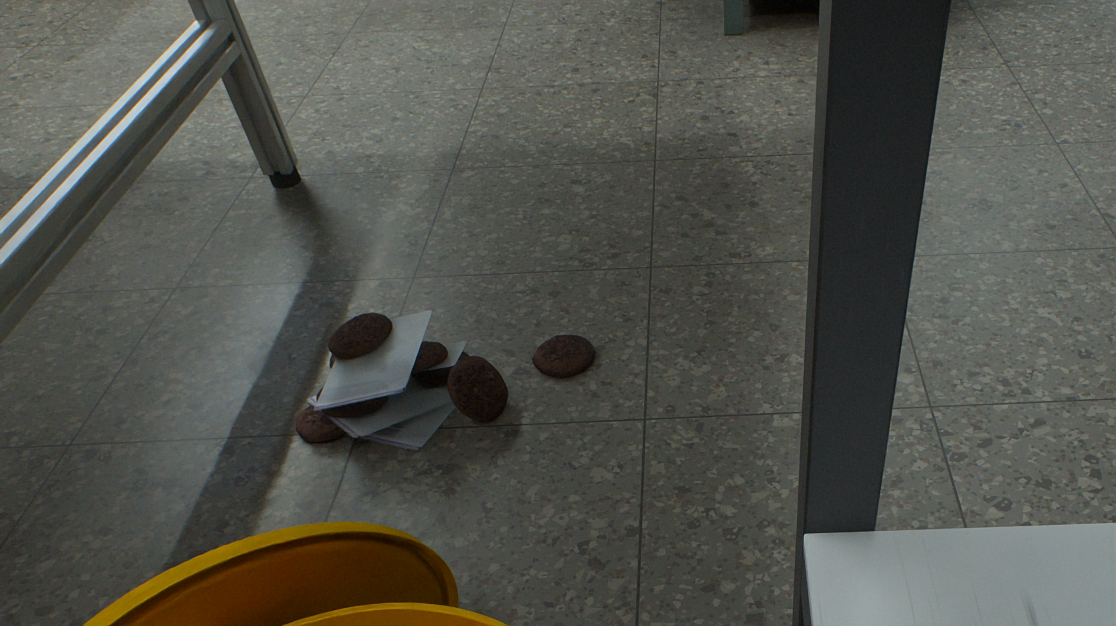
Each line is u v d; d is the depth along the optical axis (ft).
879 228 1.181
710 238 3.815
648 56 5.193
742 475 2.843
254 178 4.299
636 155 4.353
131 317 3.533
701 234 3.839
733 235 3.827
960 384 3.117
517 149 4.431
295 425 3.066
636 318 3.435
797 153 4.322
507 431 3.015
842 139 1.091
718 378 3.175
